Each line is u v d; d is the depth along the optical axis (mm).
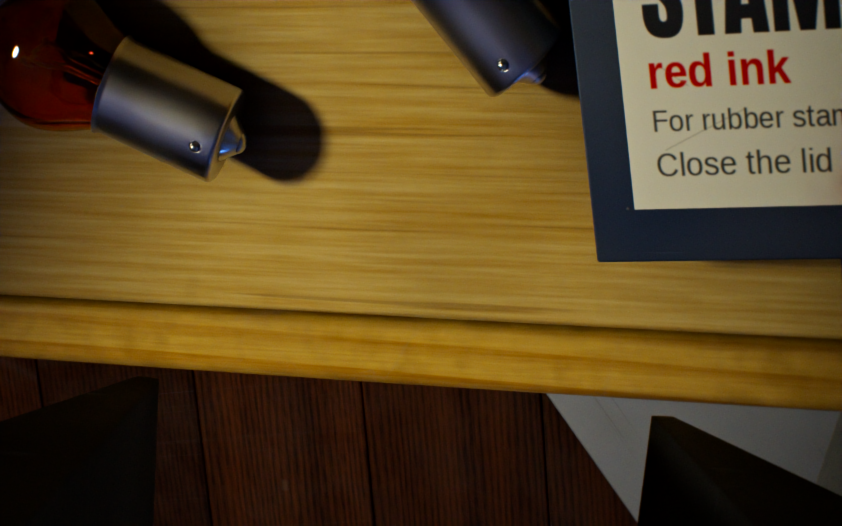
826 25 296
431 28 338
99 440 126
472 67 321
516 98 336
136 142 346
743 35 301
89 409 133
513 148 339
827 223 305
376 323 359
